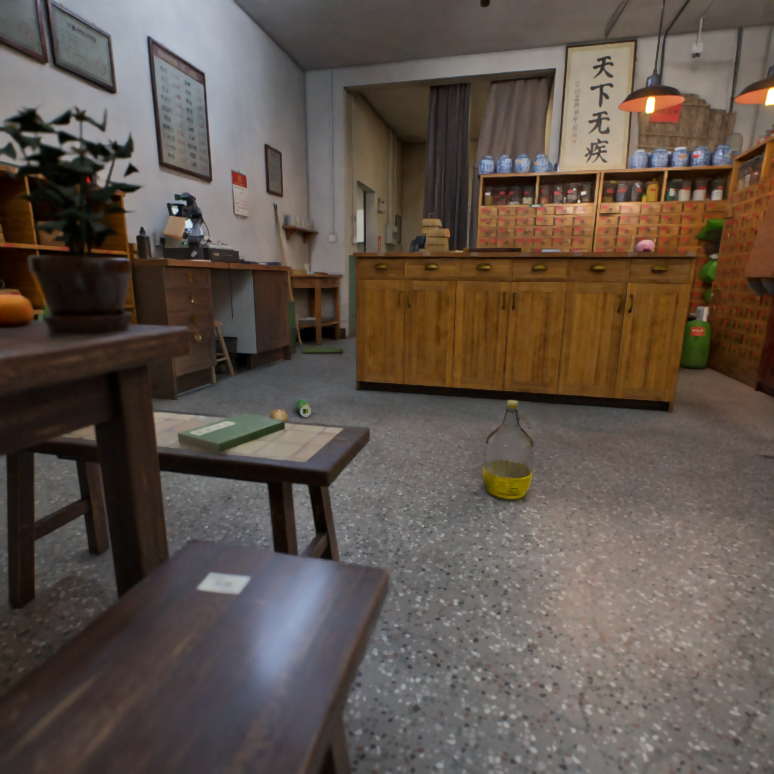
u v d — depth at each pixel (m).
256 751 0.360
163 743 0.366
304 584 0.558
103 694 0.408
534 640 1.091
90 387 0.652
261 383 3.700
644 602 1.225
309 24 4.790
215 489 1.846
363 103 6.541
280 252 5.594
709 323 4.614
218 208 4.392
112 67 3.148
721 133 4.948
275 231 5.445
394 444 2.372
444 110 5.871
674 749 0.841
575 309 3.004
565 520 1.640
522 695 0.946
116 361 0.619
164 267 2.986
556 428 2.662
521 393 3.252
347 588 0.551
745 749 0.842
